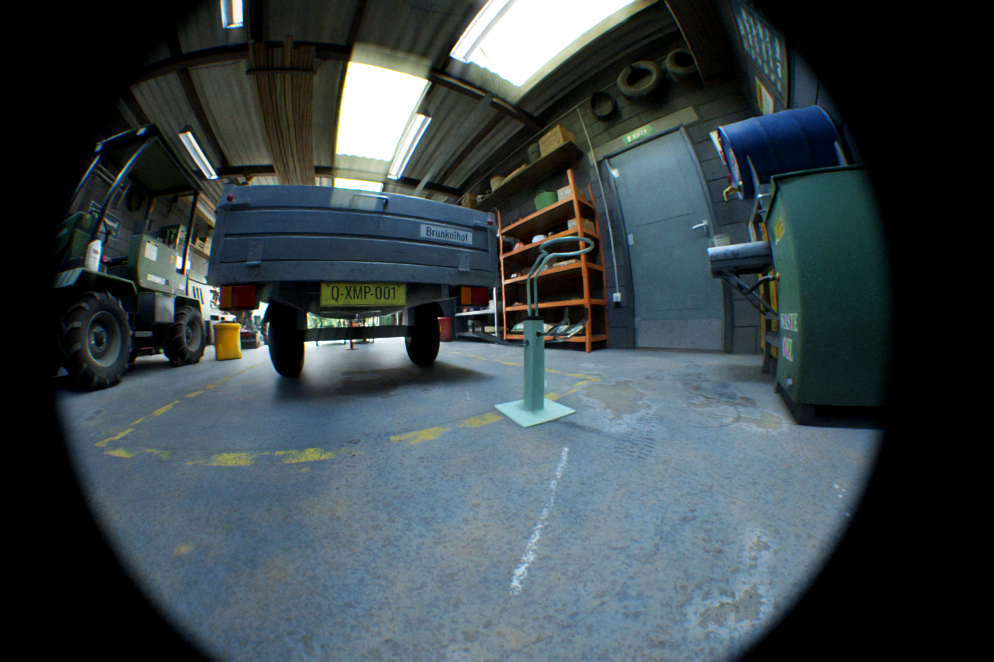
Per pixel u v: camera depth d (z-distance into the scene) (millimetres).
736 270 561
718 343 1174
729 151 463
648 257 1667
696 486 222
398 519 265
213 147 1477
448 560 196
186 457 224
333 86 1629
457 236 1020
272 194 591
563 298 2562
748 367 701
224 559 88
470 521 269
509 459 441
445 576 171
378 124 2517
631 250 1806
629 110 1437
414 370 1465
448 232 996
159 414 312
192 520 107
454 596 143
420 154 3409
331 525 226
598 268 1996
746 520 105
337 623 83
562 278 2515
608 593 116
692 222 1266
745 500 136
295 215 652
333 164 3048
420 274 928
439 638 89
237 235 535
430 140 3086
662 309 1597
